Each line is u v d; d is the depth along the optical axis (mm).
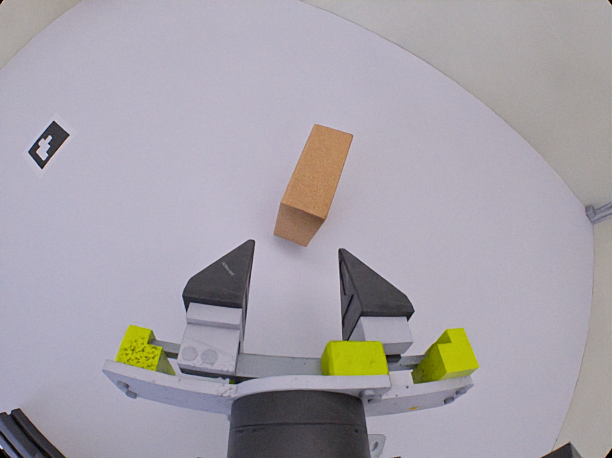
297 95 288
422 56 359
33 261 180
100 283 192
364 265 153
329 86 301
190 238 220
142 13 307
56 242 192
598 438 133
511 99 324
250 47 304
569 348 254
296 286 223
